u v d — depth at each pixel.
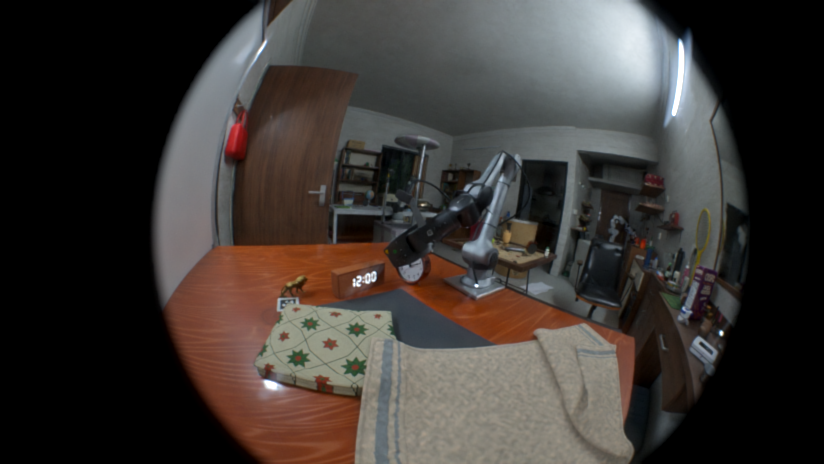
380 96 2.831
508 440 0.138
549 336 0.367
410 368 0.263
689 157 0.558
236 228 0.803
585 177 3.675
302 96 0.915
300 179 1.121
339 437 0.107
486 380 0.261
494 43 1.312
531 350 0.345
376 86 2.445
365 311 0.386
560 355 0.297
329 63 1.546
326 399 0.161
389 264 0.764
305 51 1.097
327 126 1.144
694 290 0.250
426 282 0.656
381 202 3.948
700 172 0.408
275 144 0.905
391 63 1.820
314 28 0.757
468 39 1.312
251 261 0.448
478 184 0.534
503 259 1.491
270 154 0.900
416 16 0.960
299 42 0.849
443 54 1.636
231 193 0.708
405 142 2.215
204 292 0.169
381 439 0.125
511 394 0.227
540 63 1.452
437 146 2.382
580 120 2.454
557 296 2.398
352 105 3.122
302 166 1.106
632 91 1.084
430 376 0.261
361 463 0.077
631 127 1.825
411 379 0.237
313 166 1.165
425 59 1.757
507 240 2.127
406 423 0.160
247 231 0.881
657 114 1.103
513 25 0.962
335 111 1.143
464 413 0.190
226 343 0.124
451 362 0.301
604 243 1.656
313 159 1.151
